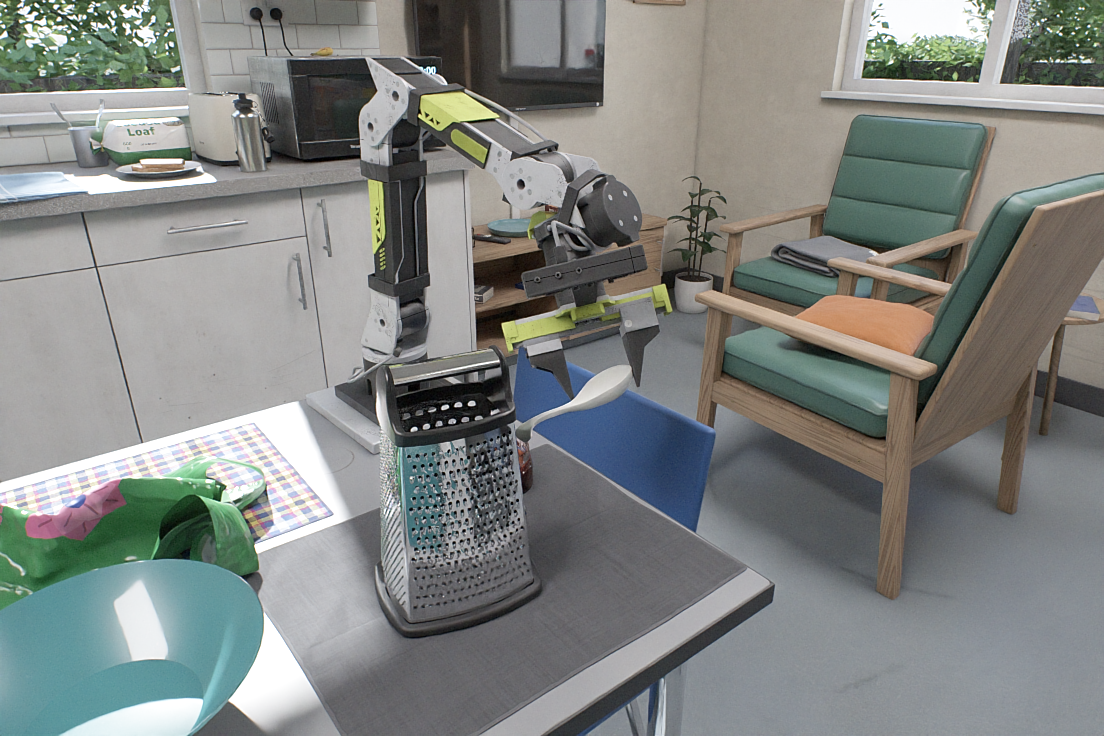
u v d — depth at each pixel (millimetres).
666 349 3275
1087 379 2705
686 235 4044
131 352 1968
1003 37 2708
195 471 863
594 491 917
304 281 2198
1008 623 1729
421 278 1028
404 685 640
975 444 2502
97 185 1863
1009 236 1446
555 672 653
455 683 641
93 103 2275
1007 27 2702
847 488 2253
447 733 595
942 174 2772
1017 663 1618
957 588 1840
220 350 2111
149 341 1987
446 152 2433
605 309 805
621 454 1048
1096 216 1572
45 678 623
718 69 3634
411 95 853
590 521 859
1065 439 2534
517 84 3014
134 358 1978
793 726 1468
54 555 739
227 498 899
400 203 961
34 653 626
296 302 2204
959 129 2724
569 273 730
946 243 2603
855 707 1510
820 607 1778
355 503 894
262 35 2435
